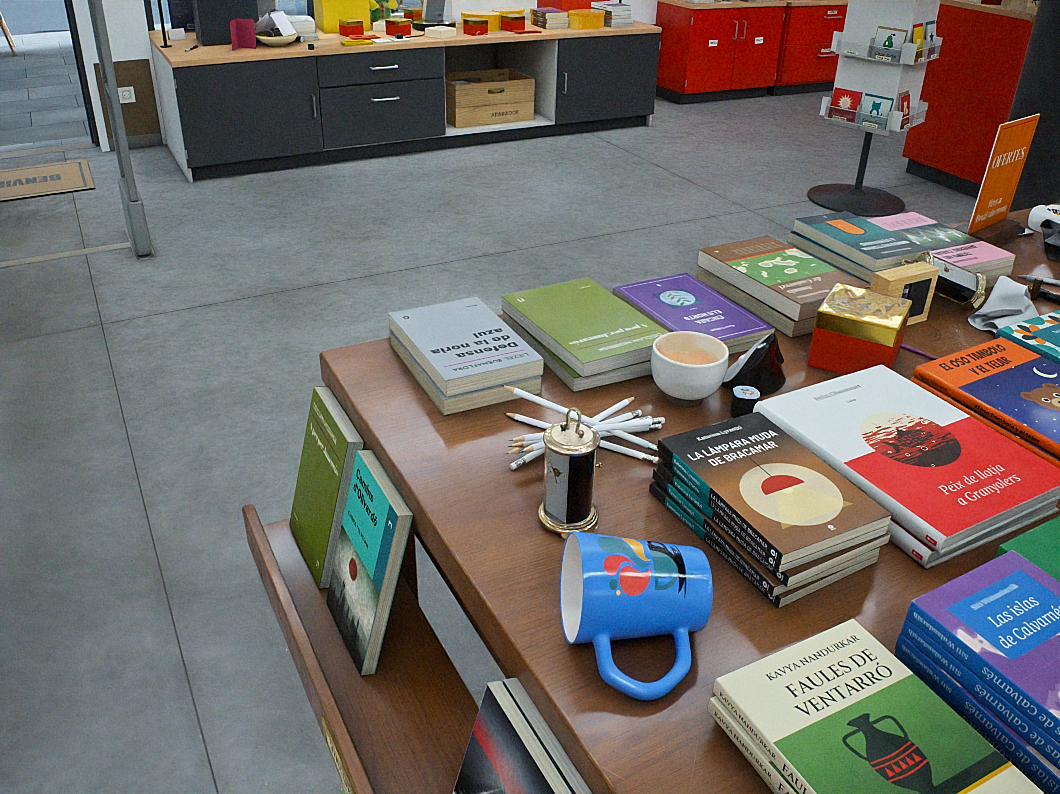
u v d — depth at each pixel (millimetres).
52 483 2338
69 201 4236
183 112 4307
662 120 5784
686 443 887
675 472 883
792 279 1263
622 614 695
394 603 1099
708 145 5298
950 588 697
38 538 2148
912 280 1223
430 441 986
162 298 3325
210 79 4295
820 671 657
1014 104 2190
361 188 4462
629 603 694
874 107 4088
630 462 961
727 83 6221
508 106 5200
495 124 5207
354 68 4595
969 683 650
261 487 2350
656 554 718
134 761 1622
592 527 856
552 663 718
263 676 1808
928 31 3996
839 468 897
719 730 665
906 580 810
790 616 768
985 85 4389
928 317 1290
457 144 5125
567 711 677
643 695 677
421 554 2141
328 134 4694
